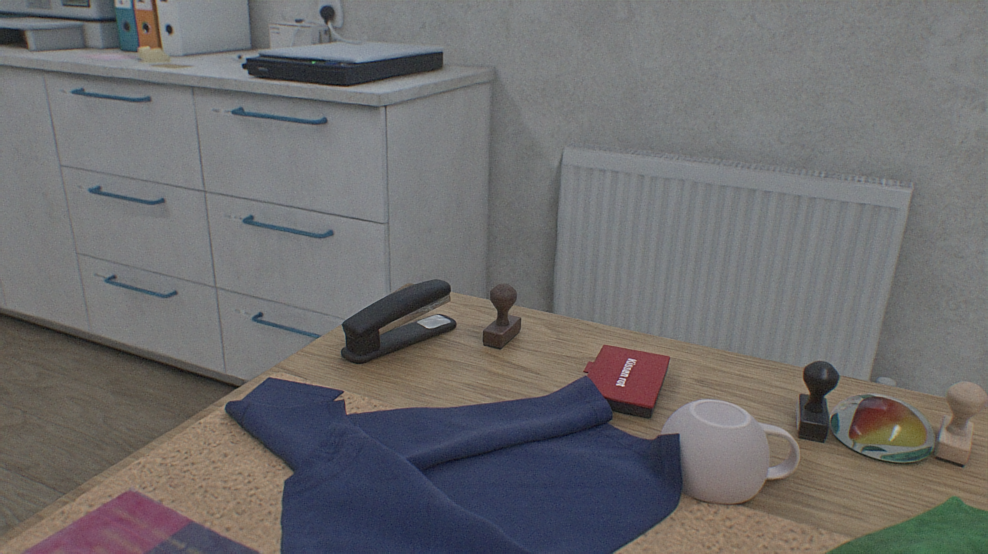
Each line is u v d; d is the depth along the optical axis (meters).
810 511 0.614
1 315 2.632
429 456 0.636
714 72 1.832
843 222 1.725
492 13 2.027
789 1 1.714
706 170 1.816
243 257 1.949
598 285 2.039
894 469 0.670
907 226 1.758
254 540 0.560
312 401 0.738
